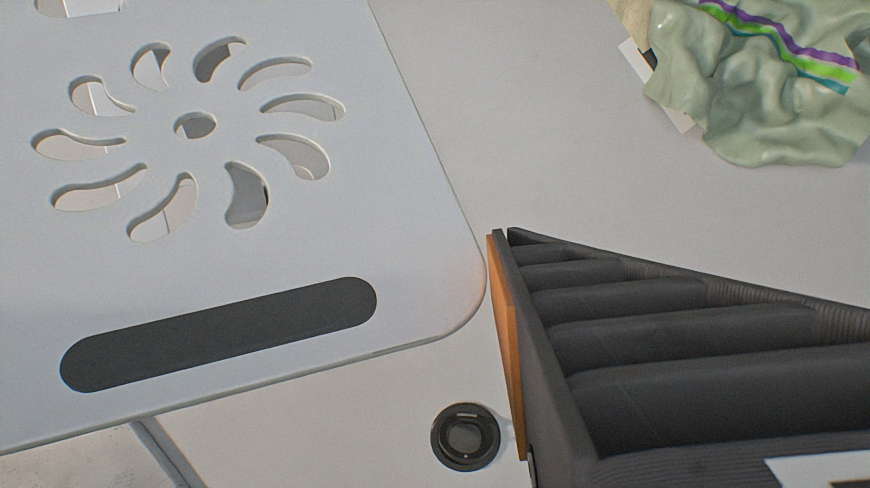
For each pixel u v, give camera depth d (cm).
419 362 54.1
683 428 5.2
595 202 52.6
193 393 9.1
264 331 9.6
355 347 9.7
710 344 6.1
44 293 9.9
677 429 5.2
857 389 5.0
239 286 10.2
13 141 11.8
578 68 51.8
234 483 55.3
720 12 49.0
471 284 10.4
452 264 10.7
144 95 12.7
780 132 51.0
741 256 52.7
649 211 52.6
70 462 54.1
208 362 9.4
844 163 48.7
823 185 52.1
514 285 7.5
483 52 51.9
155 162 11.7
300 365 9.4
